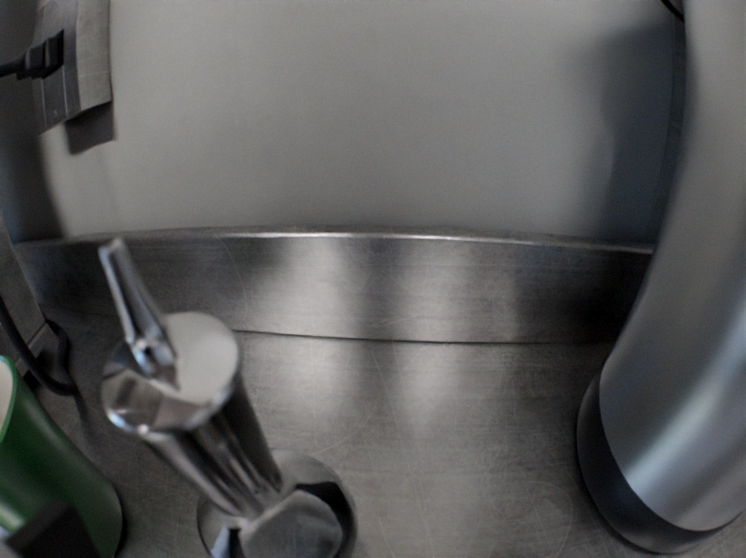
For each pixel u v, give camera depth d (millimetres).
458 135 184
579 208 199
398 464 164
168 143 195
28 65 93
